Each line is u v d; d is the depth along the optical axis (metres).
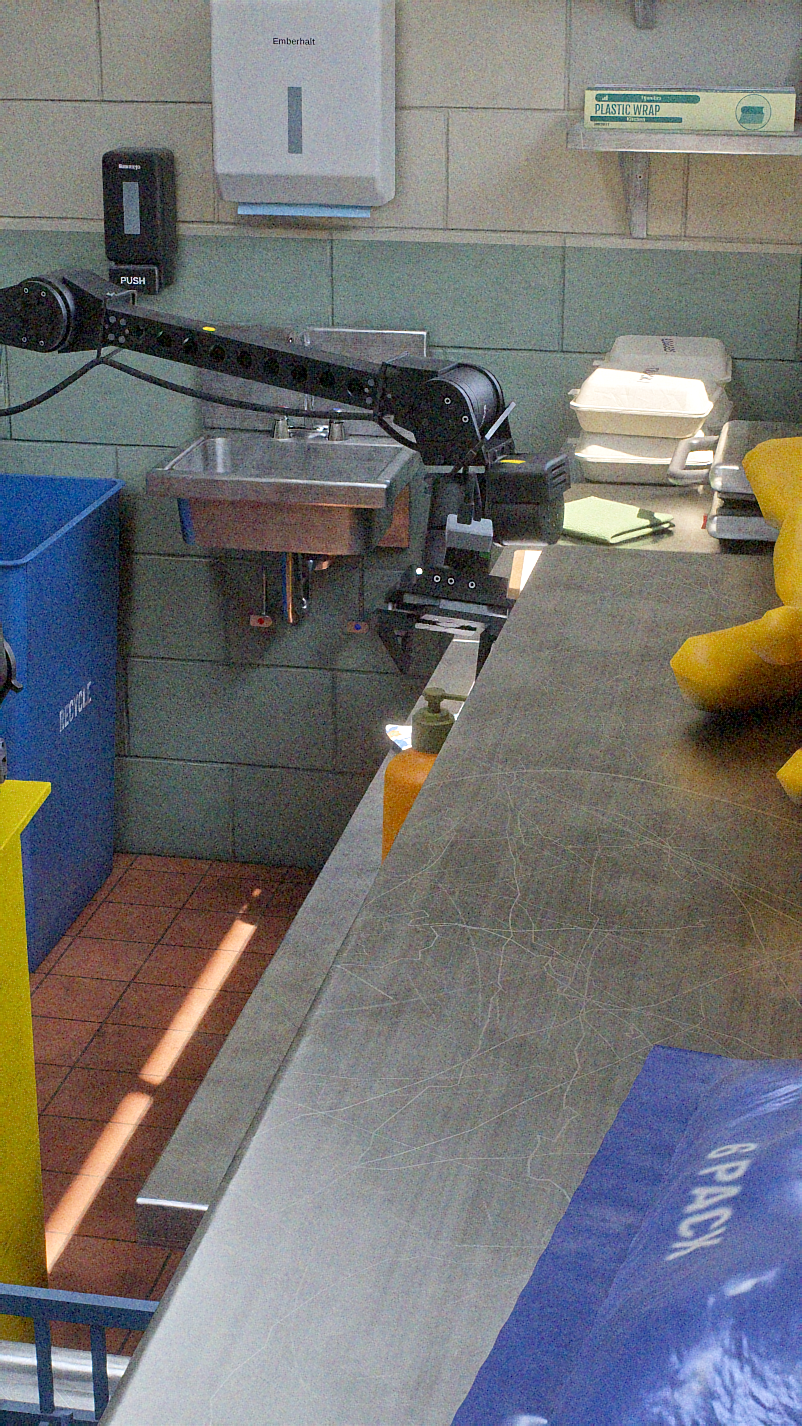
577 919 0.490
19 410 2.012
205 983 3.869
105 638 4.084
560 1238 0.344
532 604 0.705
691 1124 0.373
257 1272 0.365
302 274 3.928
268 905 4.166
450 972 0.466
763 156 3.707
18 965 2.313
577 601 0.708
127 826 4.367
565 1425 0.297
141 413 4.074
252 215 3.910
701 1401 0.291
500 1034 0.441
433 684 2.588
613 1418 0.293
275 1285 0.361
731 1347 0.295
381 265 3.895
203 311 3.986
